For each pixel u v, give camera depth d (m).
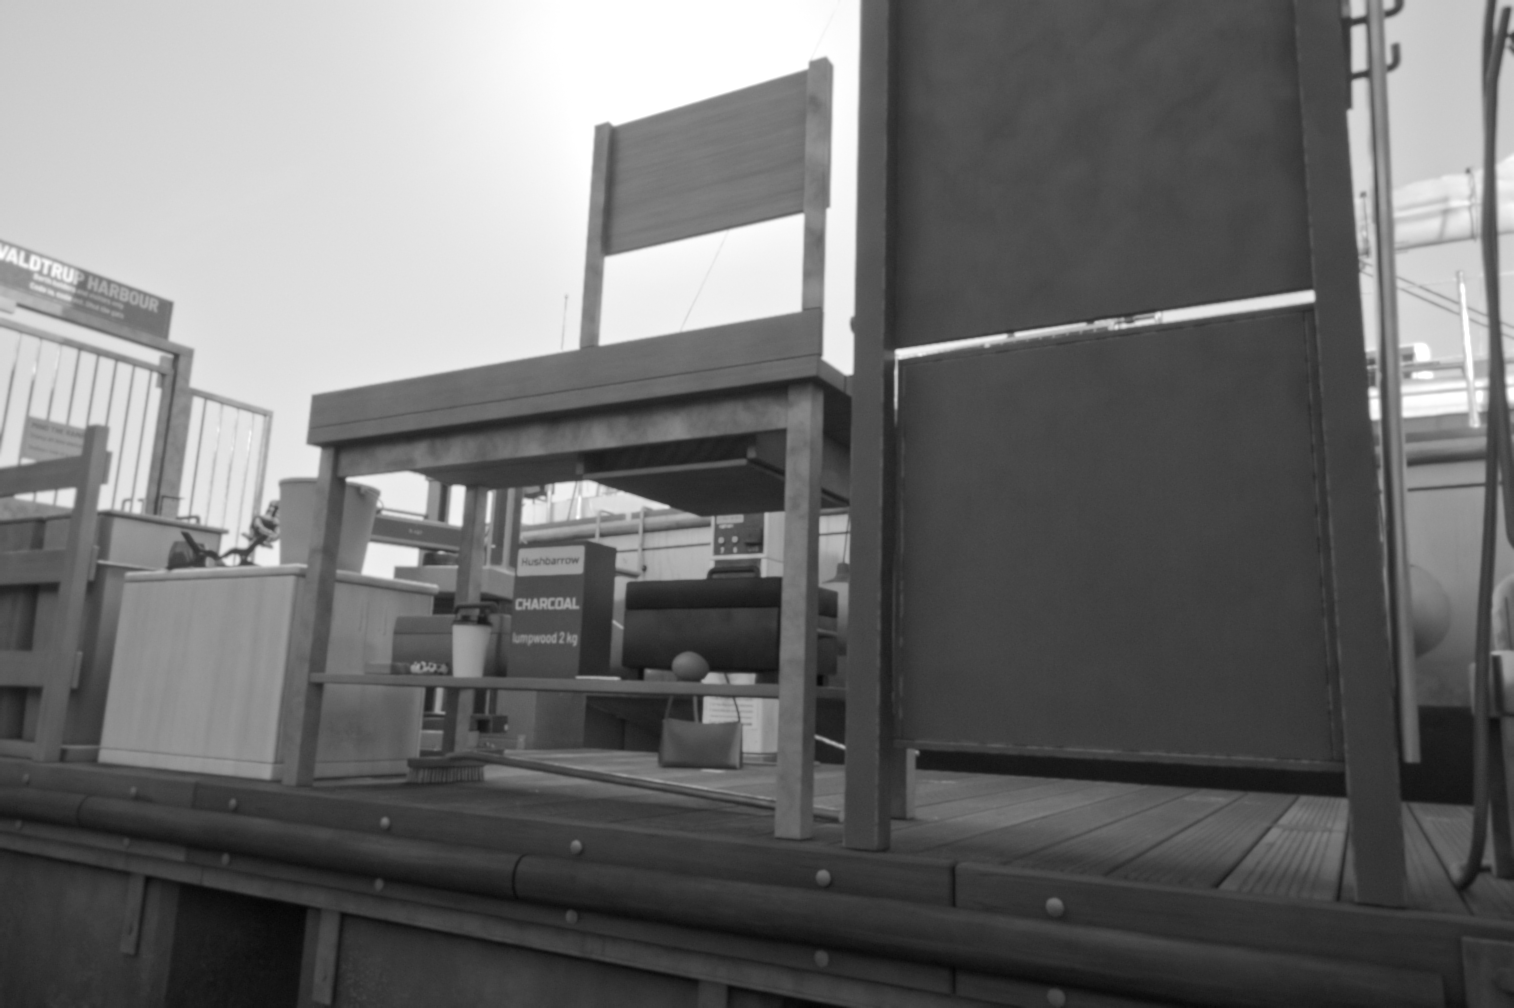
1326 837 2.156
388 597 2.895
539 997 2.063
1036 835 1.999
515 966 2.105
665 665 2.146
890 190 1.908
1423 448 3.689
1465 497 3.613
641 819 2.025
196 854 2.451
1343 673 1.403
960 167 1.889
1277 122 1.631
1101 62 1.792
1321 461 1.516
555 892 1.882
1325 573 1.487
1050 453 1.714
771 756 4.220
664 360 2.079
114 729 2.899
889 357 1.854
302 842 2.222
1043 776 4.635
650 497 2.398
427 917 2.132
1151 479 1.628
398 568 3.589
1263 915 1.374
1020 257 1.801
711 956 1.804
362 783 2.578
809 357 1.915
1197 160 1.682
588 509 6.070
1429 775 3.880
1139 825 2.259
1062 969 1.444
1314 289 1.507
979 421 1.784
